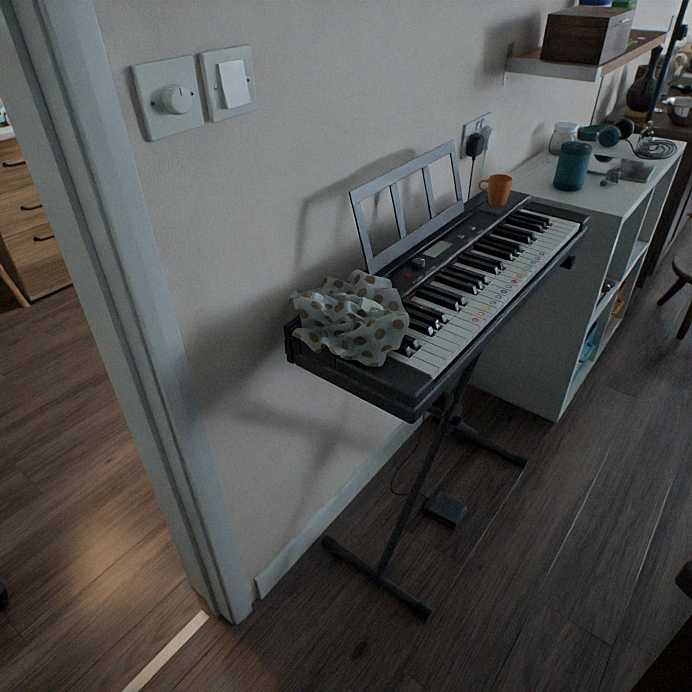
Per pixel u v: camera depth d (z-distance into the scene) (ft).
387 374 2.712
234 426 3.378
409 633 4.265
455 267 3.507
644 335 7.363
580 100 6.503
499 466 5.589
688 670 1.784
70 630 4.320
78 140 1.975
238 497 3.715
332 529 5.023
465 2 3.694
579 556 4.771
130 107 2.085
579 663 4.073
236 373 3.200
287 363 3.588
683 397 6.376
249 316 3.103
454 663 4.085
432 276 3.443
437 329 3.032
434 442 4.454
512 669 4.046
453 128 4.220
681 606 4.406
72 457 5.766
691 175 7.258
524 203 4.357
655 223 6.622
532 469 5.552
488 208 4.200
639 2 6.952
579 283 5.057
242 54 2.371
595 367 6.837
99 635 4.286
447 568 4.698
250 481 3.762
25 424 6.170
